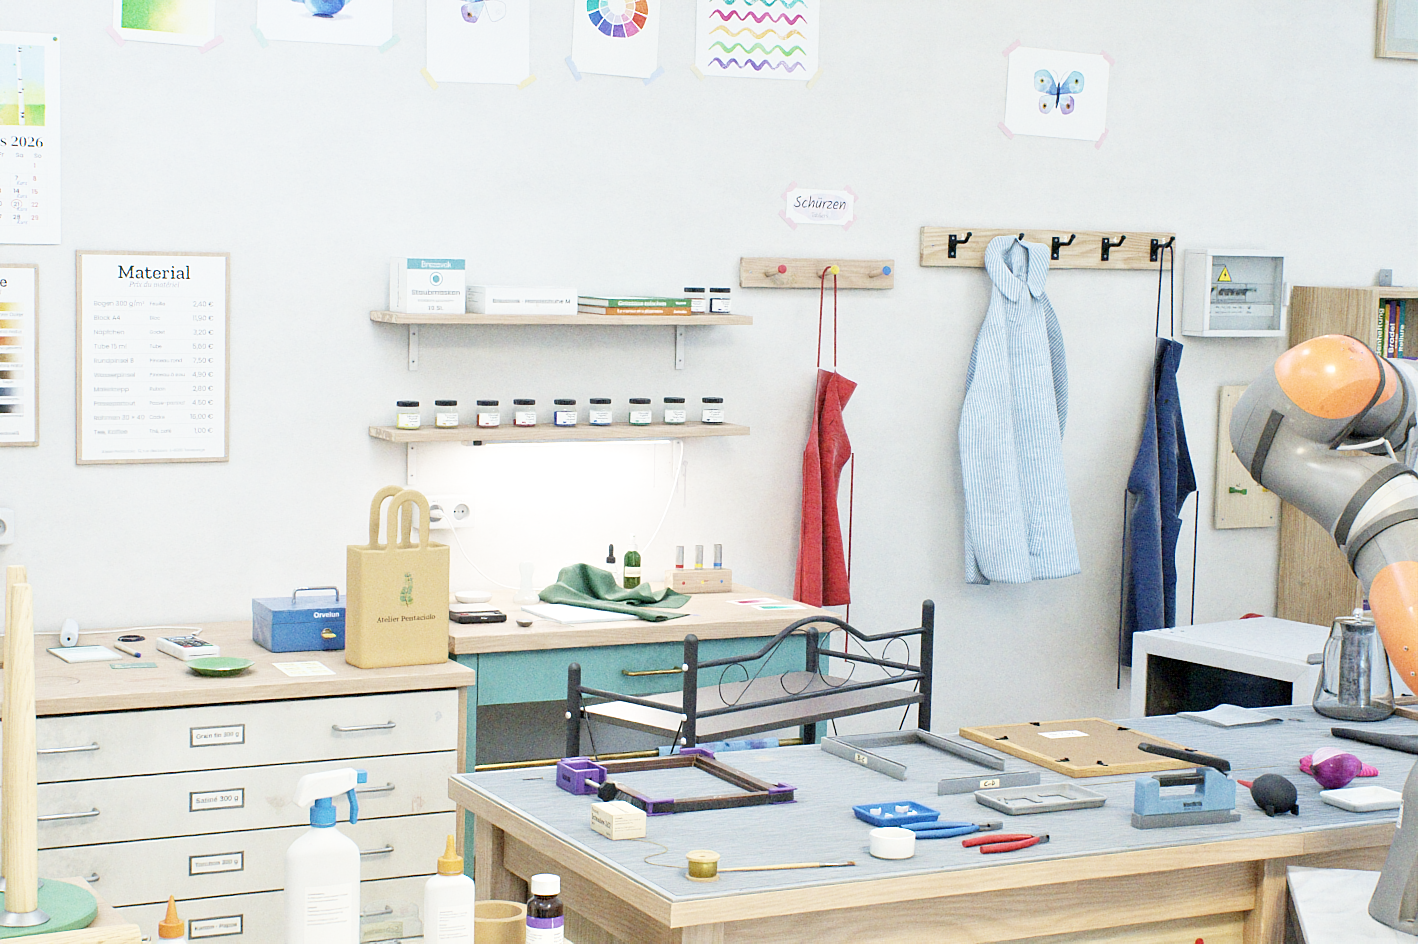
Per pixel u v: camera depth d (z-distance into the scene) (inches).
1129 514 255.82
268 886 188.27
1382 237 267.11
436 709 192.96
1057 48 246.10
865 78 236.69
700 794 147.33
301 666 193.20
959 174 242.48
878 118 237.77
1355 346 136.62
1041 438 241.84
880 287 238.85
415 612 194.47
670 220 228.97
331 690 188.44
